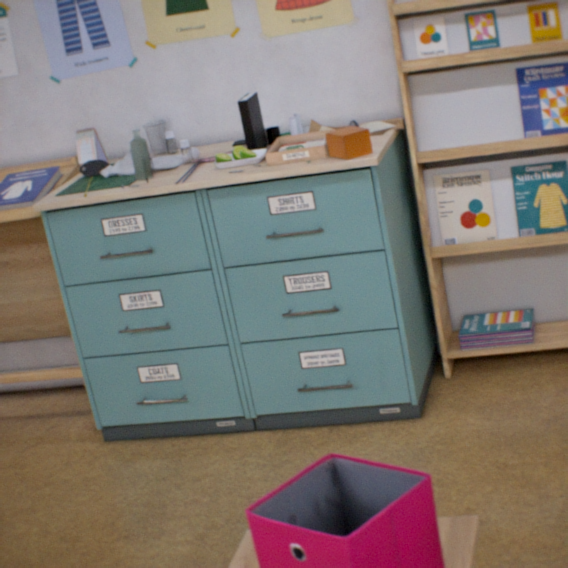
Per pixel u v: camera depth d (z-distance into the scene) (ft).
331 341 14.265
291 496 8.356
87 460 15.077
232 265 14.209
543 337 15.223
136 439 15.429
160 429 15.302
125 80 15.922
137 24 15.620
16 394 17.802
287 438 14.626
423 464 13.305
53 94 16.211
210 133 15.922
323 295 14.088
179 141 16.053
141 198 15.053
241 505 13.193
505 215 14.878
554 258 15.386
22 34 16.009
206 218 14.089
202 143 15.993
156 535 12.881
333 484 8.657
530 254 15.439
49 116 16.334
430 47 14.524
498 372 15.289
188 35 15.519
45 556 12.848
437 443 13.728
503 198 14.859
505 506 12.071
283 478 13.630
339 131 13.627
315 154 13.770
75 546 12.954
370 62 15.137
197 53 15.584
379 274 13.851
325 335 14.280
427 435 13.975
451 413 14.413
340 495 8.696
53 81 16.147
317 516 8.541
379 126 14.882
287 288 14.148
